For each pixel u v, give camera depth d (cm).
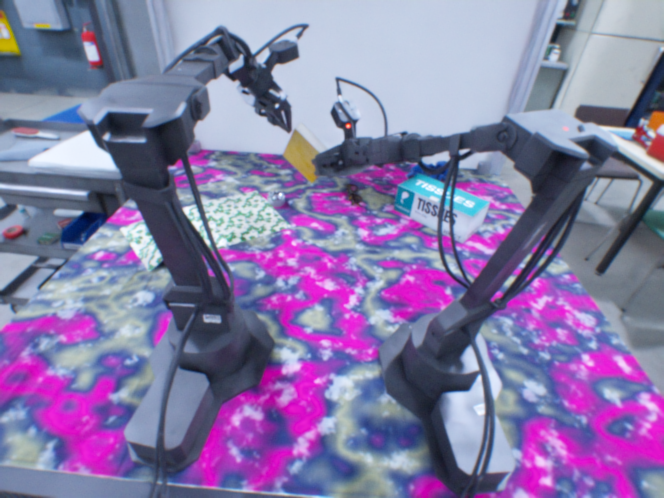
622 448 52.9
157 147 33.1
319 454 50.4
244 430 52.6
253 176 118.9
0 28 418.0
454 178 44.6
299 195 110.2
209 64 47.2
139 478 46.5
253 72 64.8
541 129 33.2
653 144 191.9
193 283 49.2
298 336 67.1
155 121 30.9
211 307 53.5
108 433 50.9
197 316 51.6
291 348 64.8
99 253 83.0
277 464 49.1
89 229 139.2
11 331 63.9
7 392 54.6
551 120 35.1
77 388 56.1
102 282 75.4
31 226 150.8
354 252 88.7
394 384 59.0
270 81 66.7
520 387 60.7
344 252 88.5
